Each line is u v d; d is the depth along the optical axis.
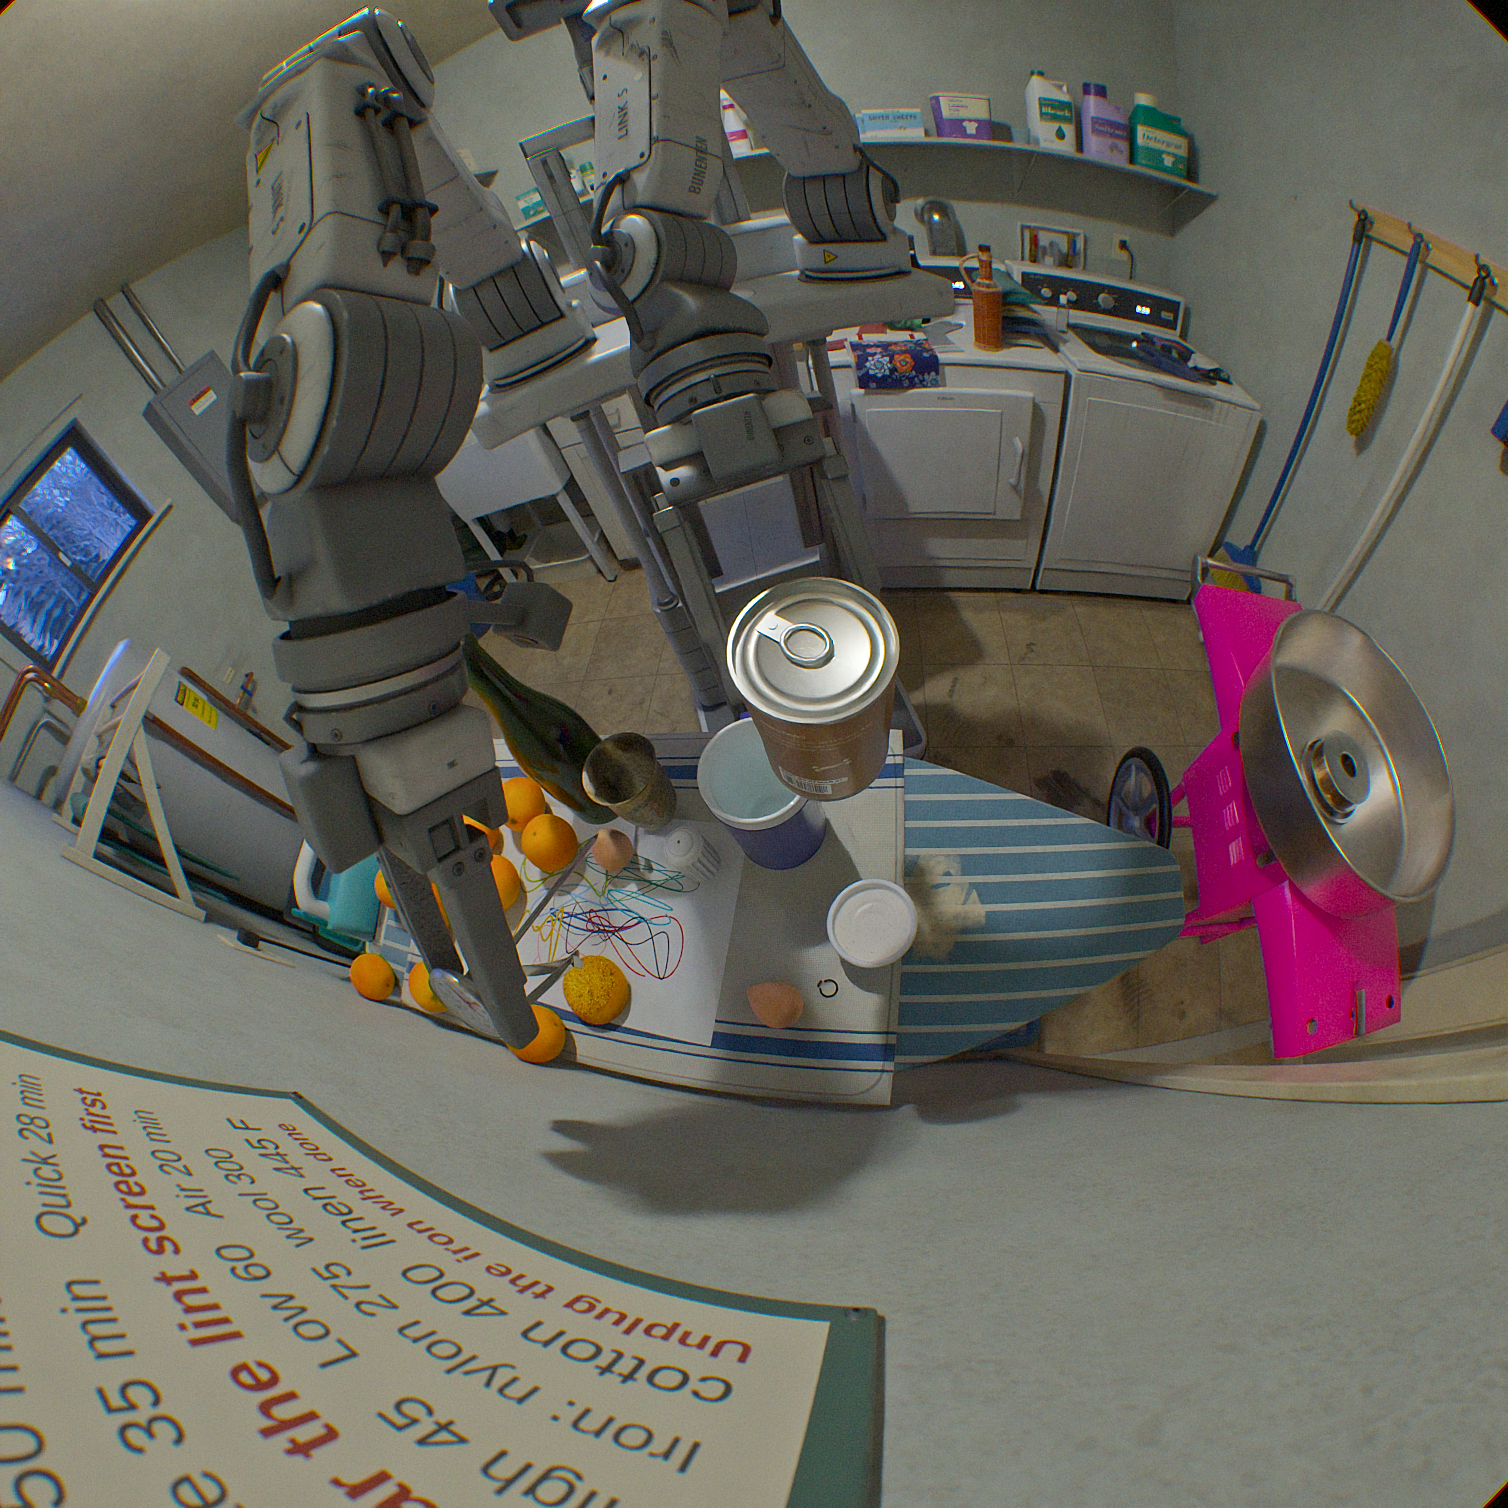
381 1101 0.199
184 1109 0.072
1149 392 0.888
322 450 0.089
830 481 0.243
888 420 1.188
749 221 0.413
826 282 0.403
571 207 0.371
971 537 1.531
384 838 0.146
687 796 0.622
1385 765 0.465
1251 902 0.622
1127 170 0.549
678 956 0.538
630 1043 0.503
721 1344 0.065
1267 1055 0.818
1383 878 0.400
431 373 0.103
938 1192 0.191
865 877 0.532
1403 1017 0.363
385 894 0.590
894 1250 0.130
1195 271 0.751
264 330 0.079
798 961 0.509
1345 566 0.610
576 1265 0.094
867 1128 0.357
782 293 0.404
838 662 0.229
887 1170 0.237
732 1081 0.465
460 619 0.145
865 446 1.280
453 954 0.226
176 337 0.663
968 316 1.143
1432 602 0.366
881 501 1.441
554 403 0.436
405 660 0.129
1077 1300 0.070
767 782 0.570
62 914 0.137
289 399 0.075
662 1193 0.184
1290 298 0.439
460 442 0.131
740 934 0.535
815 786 0.294
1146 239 0.815
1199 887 0.783
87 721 0.560
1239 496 1.057
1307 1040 0.377
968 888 0.502
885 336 1.104
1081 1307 0.066
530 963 0.568
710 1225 0.153
